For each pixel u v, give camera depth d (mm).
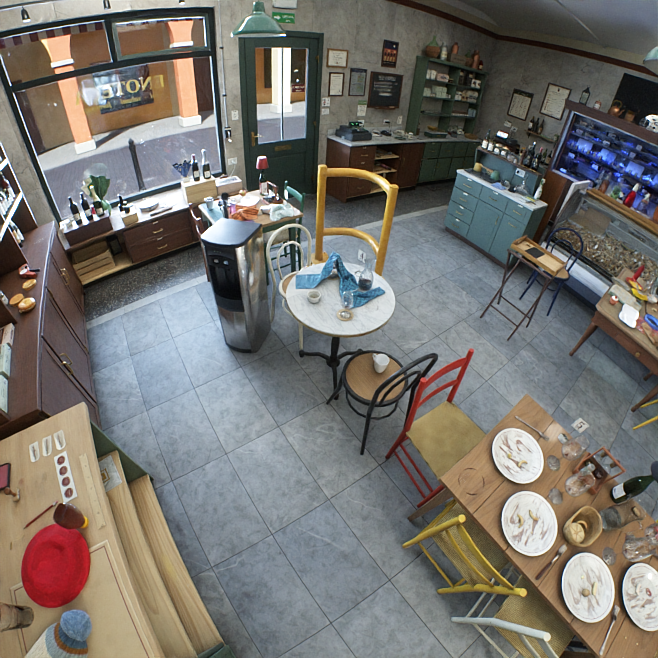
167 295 2981
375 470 1950
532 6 2803
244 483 1842
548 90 4118
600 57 3165
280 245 3368
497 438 1285
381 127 4546
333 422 2177
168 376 2340
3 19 1408
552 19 3052
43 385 1257
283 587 1440
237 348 2502
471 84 4588
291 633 1273
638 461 1923
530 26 3610
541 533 1000
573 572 879
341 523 1711
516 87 4557
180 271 3255
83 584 690
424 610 1364
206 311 2851
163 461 1879
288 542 1618
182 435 2022
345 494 1835
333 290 1944
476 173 3479
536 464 1201
